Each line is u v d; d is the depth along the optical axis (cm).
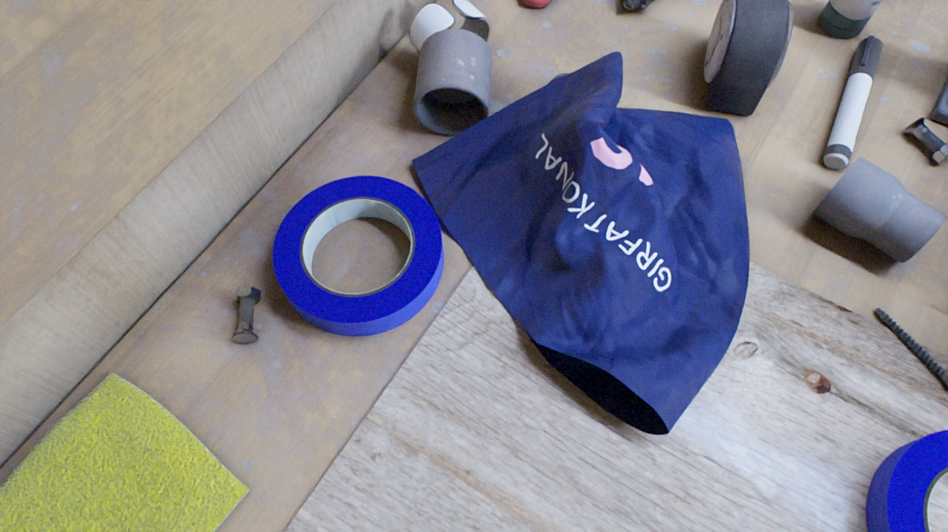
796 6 60.5
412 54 58.6
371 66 58.1
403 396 43.9
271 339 46.1
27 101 31.1
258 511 40.8
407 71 57.7
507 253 48.1
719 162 50.6
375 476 41.5
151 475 41.6
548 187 46.9
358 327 44.7
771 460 41.6
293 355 45.6
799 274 47.8
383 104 55.9
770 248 48.8
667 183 50.4
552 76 57.1
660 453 41.9
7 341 38.5
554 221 44.9
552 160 45.9
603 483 41.1
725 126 53.7
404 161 53.1
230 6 39.0
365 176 49.5
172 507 40.6
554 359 44.5
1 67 29.4
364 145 53.9
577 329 43.6
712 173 50.2
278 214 51.0
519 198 48.2
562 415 43.1
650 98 55.8
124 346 46.1
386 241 49.7
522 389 44.0
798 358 44.6
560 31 59.6
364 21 54.0
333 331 45.8
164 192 43.7
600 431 42.6
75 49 31.9
